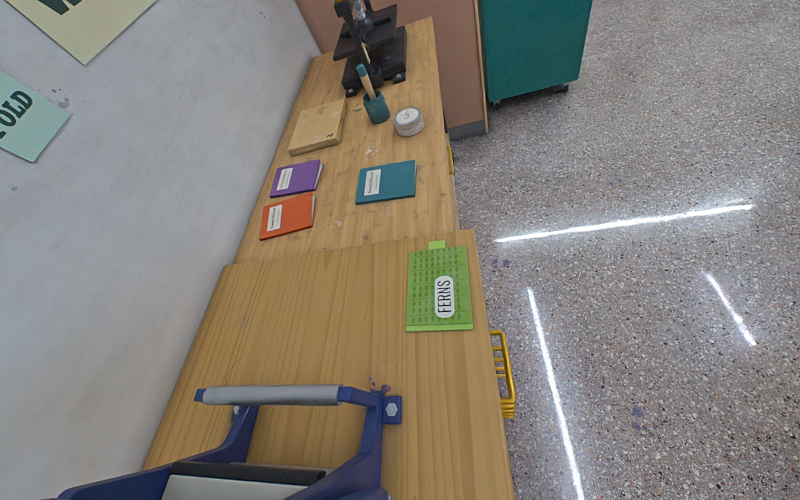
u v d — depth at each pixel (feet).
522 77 5.623
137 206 1.845
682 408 2.948
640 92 5.374
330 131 2.985
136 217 1.829
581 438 3.052
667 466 2.765
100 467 1.492
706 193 4.032
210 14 2.669
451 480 1.214
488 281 4.278
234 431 1.485
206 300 2.192
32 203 1.409
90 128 1.675
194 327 2.072
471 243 1.798
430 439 1.313
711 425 2.824
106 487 0.978
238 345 1.902
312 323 1.826
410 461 1.291
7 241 1.316
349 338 1.696
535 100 6.111
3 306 1.277
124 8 1.948
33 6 1.517
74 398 1.442
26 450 1.275
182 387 1.855
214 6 2.731
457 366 1.444
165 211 2.006
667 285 3.572
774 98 4.504
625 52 6.087
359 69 2.574
